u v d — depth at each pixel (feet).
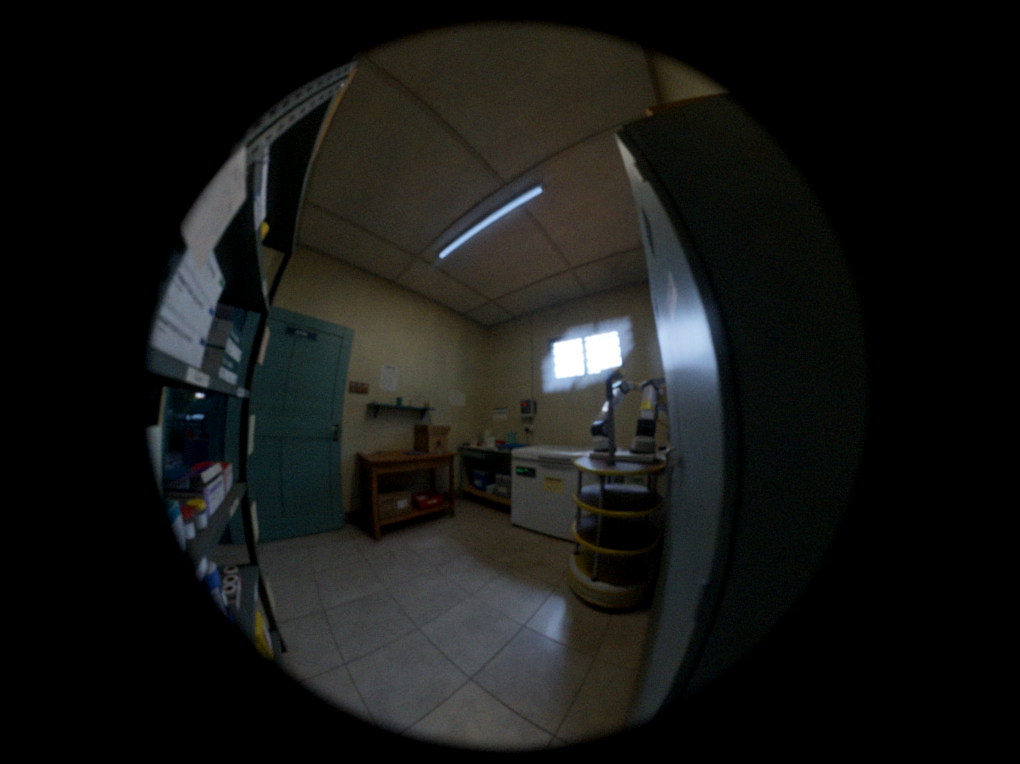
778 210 0.391
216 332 0.922
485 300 9.512
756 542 0.388
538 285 8.312
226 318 7.369
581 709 0.979
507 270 7.401
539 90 1.900
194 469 0.845
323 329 5.237
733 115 0.399
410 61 1.230
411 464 6.231
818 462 0.308
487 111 2.302
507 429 10.480
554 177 3.752
